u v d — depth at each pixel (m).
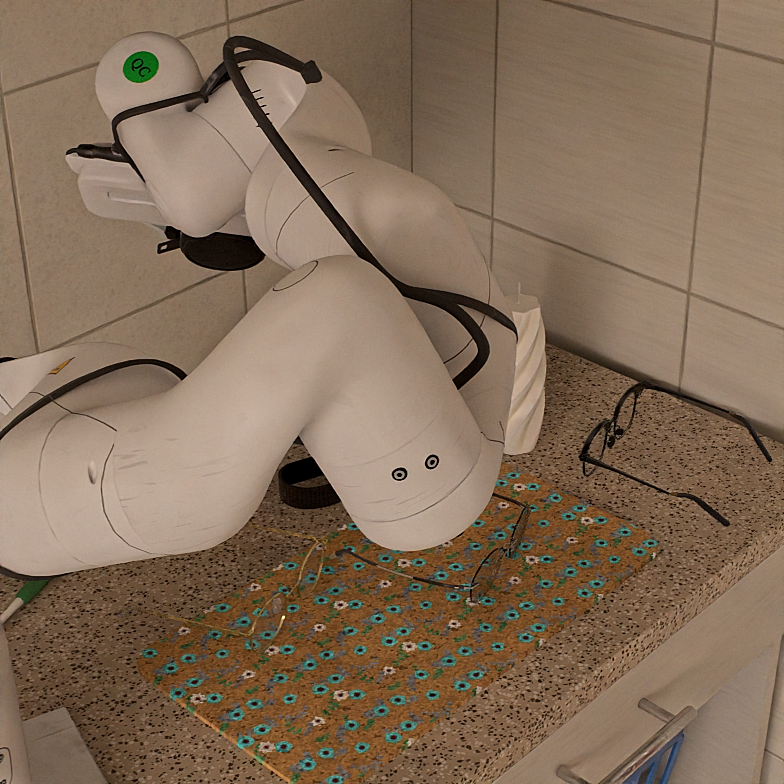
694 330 1.554
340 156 0.941
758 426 1.544
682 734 1.614
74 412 0.860
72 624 1.279
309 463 1.444
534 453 1.485
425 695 1.198
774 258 1.455
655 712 1.333
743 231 1.467
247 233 1.304
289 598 1.299
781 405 1.515
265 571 1.336
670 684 1.379
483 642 1.250
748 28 1.380
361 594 1.303
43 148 1.372
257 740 1.159
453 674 1.218
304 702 1.193
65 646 1.256
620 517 1.397
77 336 1.477
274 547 1.365
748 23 1.378
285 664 1.230
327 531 1.384
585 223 1.600
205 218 1.097
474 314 0.904
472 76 1.630
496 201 1.675
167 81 1.112
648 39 1.459
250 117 1.093
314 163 0.943
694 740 1.712
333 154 0.946
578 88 1.539
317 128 1.005
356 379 0.777
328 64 1.592
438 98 1.676
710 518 1.394
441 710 1.184
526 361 1.427
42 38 1.331
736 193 1.456
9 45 1.310
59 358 0.939
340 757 1.143
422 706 1.188
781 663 1.645
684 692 1.408
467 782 1.135
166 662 1.233
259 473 0.773
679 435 1.509
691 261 1.524
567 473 1.456
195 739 1.165
